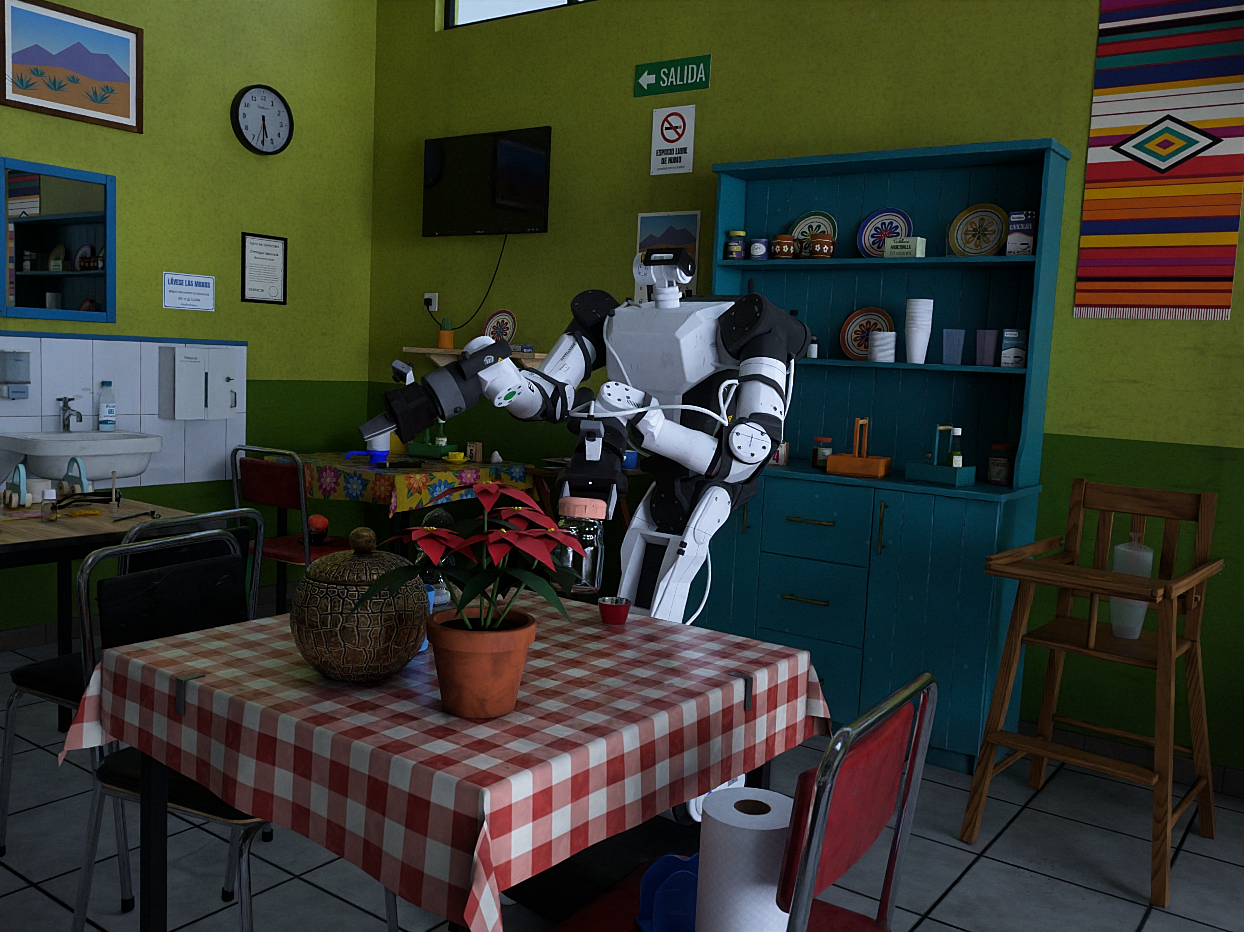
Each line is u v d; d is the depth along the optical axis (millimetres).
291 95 4886
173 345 4529
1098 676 3445
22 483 2839
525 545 1318
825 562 3515
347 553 1547
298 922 2283
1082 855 2784
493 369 1903
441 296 5075
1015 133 3505
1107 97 3334
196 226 4570
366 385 5404
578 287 4593
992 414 3580
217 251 4661
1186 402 3256
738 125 4100
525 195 4510
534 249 4725
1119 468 3375
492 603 1378
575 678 1599
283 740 1377
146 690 1562
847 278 3855
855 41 3808
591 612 2016
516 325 4810
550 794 1266
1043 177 3270
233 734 1435
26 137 3981
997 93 3532
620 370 2221
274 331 4935
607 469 1828
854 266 3754
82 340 4215
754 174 3930
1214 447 3217
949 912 2457
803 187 3936
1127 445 3358
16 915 2258
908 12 3691
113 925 2238
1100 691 3444
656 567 2281
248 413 4864
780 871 1206
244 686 1490
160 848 1673
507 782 1206
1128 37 3291
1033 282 3480
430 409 1869
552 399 2138
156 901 1676
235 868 2346
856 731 1181
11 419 4028
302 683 1515
